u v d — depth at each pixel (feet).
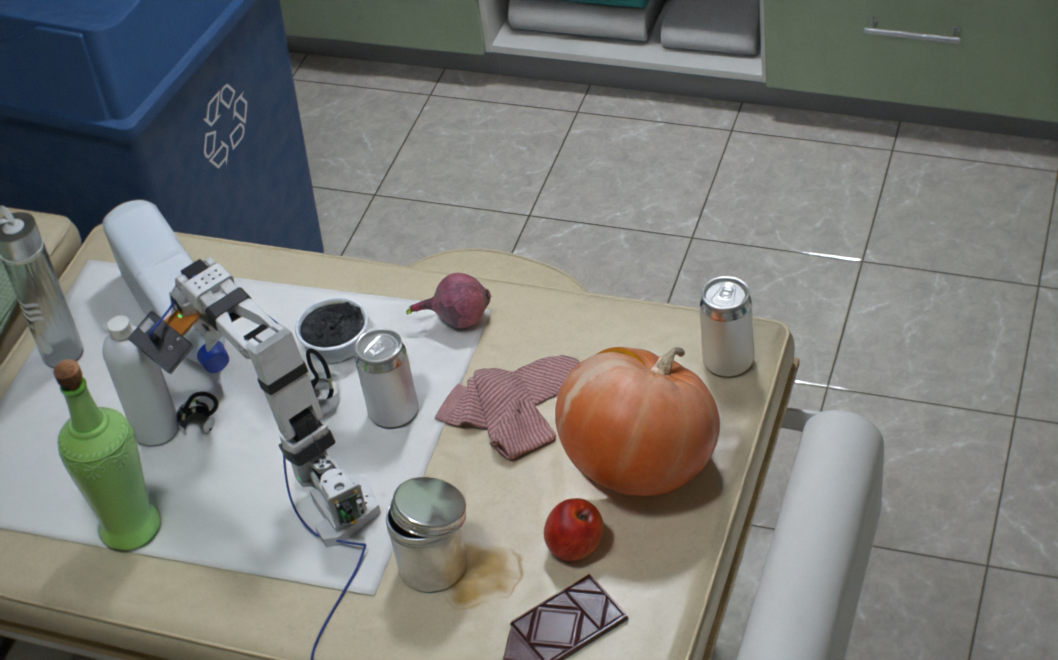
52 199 10.343
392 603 7.224
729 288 7.701
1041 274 11.295
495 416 7.813
